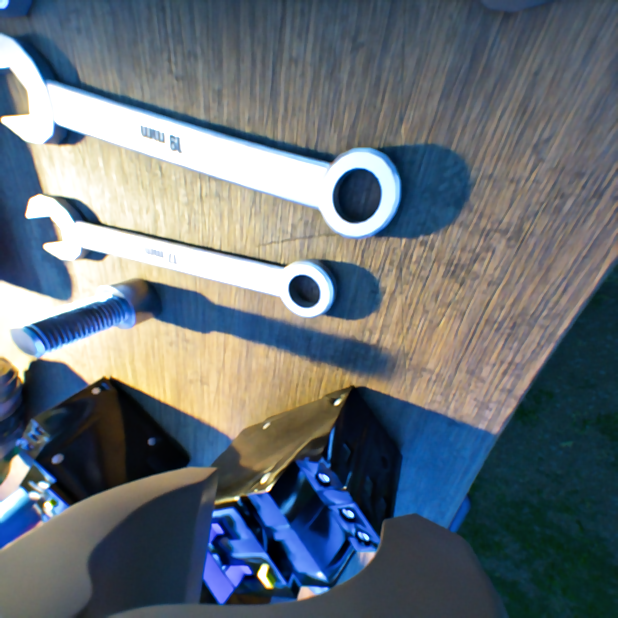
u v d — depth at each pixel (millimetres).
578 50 99
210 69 140
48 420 234
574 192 110
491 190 117
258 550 146
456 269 131
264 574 147
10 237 244
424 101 115
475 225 123
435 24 107
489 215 120
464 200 121
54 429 233
